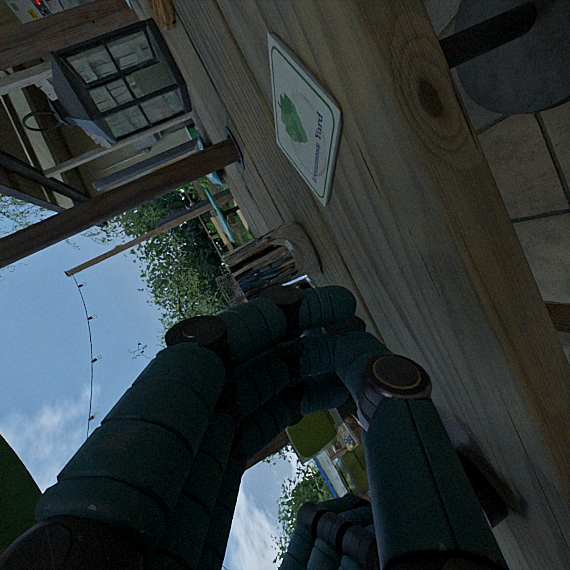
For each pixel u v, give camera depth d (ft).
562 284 2.644
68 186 12.985
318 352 0.561
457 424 0.712
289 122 0.714
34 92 15.071
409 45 0.393
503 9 1.890
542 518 0.577
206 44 1.054
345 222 0.727
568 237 2.403
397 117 0.404
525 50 1.892
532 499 0.576
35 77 7.465
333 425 1.500
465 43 1.652
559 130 2.104
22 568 0.167
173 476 0.246
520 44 1.891
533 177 2.415
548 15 1.710
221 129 1.592
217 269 34.411
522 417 0.478
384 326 0.838
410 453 0.331
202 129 2.307
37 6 11.823
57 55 1.705
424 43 0.398
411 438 0.347
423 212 0.449
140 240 11.550
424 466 0.314
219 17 0.816
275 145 0.919
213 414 0.412
